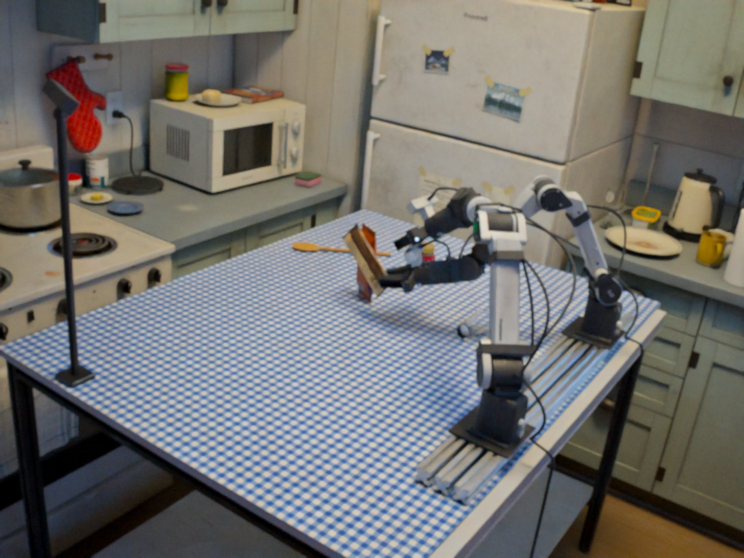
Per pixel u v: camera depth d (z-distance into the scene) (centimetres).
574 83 237.4
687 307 252.5
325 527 128.7
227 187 278.5
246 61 315.5
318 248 239.0
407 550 125.5
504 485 143.8
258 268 223.4
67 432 209.9
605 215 303.2
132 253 223.4
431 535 129.3
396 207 287.3
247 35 311.6
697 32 253.4
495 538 229.8
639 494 286.8
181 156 278.7
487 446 147.8
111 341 177.7
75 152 269.8
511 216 155.9
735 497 259.7
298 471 141.6
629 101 287.2
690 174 277.2
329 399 164.6
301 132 295.3
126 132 285.7
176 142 278.4
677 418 263.7
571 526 272.9
